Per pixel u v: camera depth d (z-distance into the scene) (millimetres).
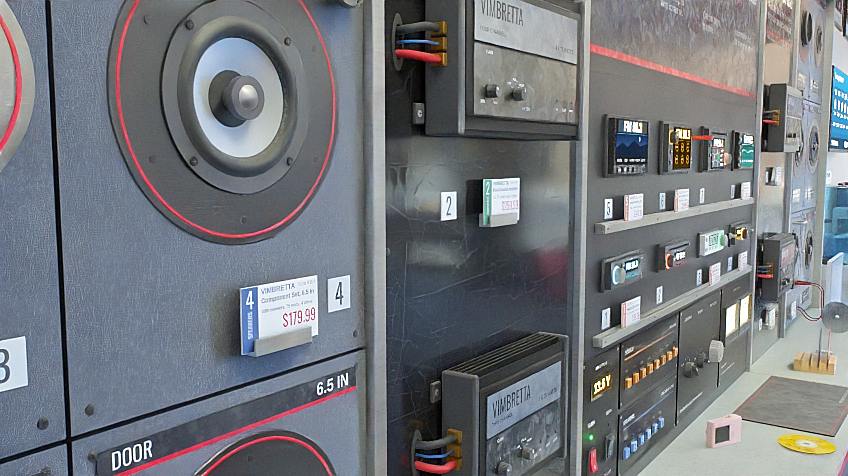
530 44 987
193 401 654
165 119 608
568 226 1247
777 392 2155
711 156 1858
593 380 1356
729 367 2189
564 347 1135
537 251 1161
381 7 805
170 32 608
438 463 968
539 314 1179
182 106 617
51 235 539
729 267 2134
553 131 1069
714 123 1929
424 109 899
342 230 792
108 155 571
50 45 534
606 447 1424
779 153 2620
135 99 586
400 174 868
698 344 1909
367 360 837
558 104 1065
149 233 604
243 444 696
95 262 568
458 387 935
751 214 2325
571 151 1240
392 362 876
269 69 700
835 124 5259
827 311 2927
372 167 811
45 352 540
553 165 1189
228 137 673
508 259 1088
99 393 576
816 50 3109
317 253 763
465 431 935
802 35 2825
